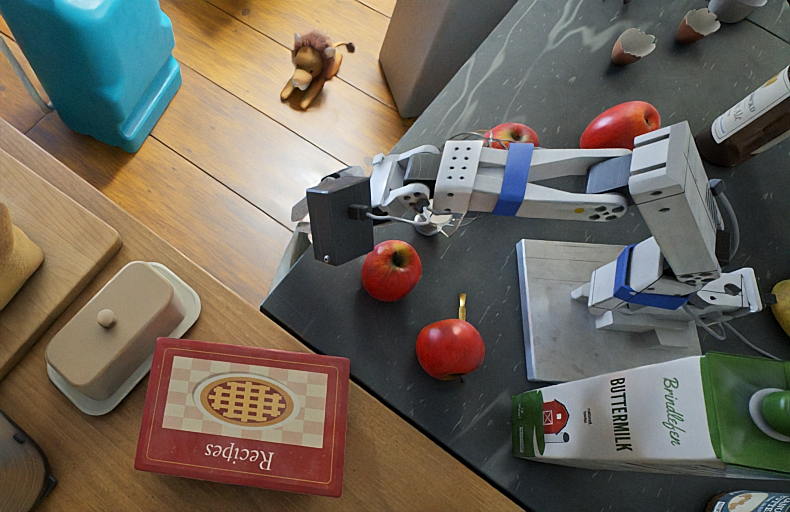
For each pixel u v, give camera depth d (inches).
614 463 13.30
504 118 22.11
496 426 17.85
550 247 19.42
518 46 23.36
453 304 19.41
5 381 19.24
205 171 64.15
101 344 16.86
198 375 13.95
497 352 18.72
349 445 17.88
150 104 63.79
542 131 21.80
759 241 19.67
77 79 54.38
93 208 21.58
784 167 20.66
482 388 18.31
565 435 14.64
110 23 48.68
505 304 19.32
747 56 22.52
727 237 13.42
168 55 61.81
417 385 18.46
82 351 16.81
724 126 19.76
